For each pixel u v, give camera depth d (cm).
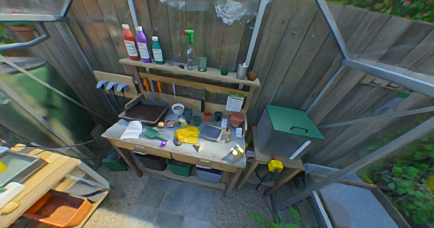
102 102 156.5
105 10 87.6
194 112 125.0
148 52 88.5
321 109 111.1
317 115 115.9
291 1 69.4
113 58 112.5
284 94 107.8
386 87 87.8
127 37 83.2
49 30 104.1
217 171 145.3
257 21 74.5
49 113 100.9
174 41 94.4
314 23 73.9
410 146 99.4
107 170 145.3
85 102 162.6
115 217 112.5
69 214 90.2
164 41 95.6
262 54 90.2
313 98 105.6
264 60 92.6
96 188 106.7
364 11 66.5
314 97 104.8
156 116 107.6
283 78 100.2
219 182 135.8
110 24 93.5
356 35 73.8
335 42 78.0
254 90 110.2
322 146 141.7
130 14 86.9
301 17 73.2
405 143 47.5
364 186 103.5
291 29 77.8
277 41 83.3
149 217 116.0
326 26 73.7
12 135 151.4
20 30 94.4
